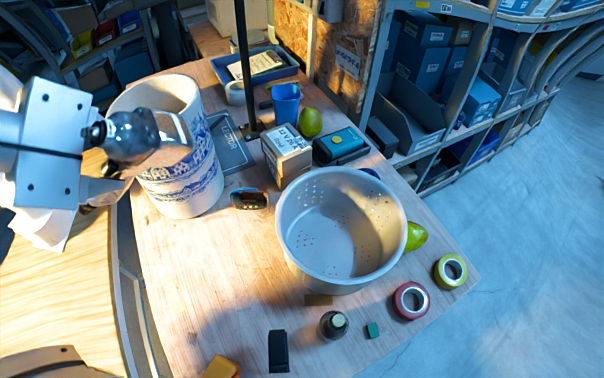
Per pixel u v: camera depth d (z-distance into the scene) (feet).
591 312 3.686
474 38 2.322
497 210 5.248
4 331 1.060
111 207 1.702
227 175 1.817
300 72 2.634
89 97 0.667
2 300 1.151
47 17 3.844
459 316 3.942
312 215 1.652
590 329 3.512
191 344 1.190
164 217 1.612
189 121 1.150
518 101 4.311
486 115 3.828
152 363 3.042
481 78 4.175
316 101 2.340
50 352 0.536
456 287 1.362
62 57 11.059
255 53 2.754
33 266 1.292
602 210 5.326
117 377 0.644
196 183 1.400
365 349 1.208
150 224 1.578
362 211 1.641
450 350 3.601
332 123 2.168
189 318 1.268
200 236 1.548
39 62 10.982
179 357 1.143
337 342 1.230
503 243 4.755
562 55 3.997
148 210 1.637
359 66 1.927
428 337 3.771
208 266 1.442
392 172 1.880
